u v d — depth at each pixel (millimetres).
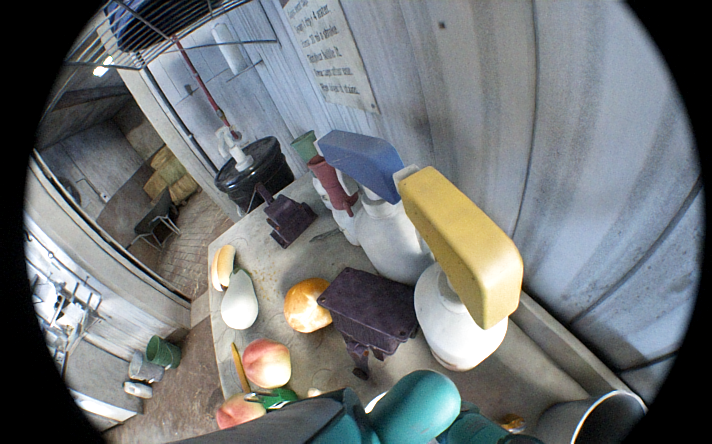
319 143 198
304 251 493
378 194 190
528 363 219
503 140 160
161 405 1057
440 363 257
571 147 108
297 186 688
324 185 364
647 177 63
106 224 1799
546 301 211
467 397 223
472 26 111
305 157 454
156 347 1302
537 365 212
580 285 151
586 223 123
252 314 371
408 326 215
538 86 105
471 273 83
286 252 510
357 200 399
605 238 110
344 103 376
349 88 323
